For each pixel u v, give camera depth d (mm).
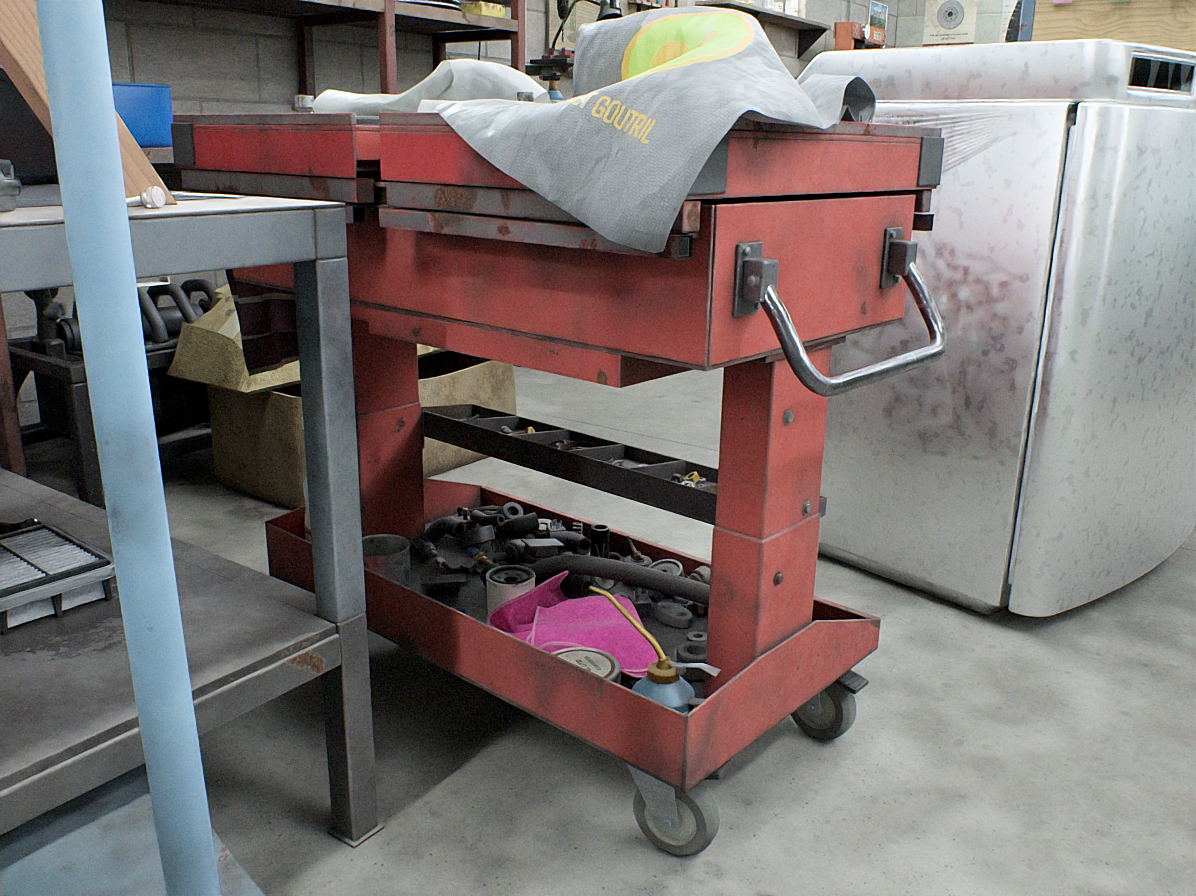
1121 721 1495
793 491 1156
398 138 1093
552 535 1665
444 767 1355
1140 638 1753
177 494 2350
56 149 548
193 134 1371
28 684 977
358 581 1129
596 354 1036
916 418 1833
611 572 1492
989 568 1775
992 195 1653
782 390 1092
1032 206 1606
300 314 1038
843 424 1956
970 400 1747
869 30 5946
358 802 1191
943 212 1723
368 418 1602
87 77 539
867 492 1942
